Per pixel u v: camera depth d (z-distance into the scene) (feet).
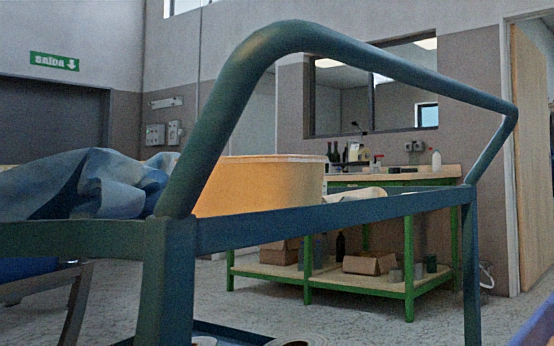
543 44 16.410
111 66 16.935
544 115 13.312
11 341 9.121
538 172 12.084
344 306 9.451
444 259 10.631
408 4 11.709
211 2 16.490
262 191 1.496
